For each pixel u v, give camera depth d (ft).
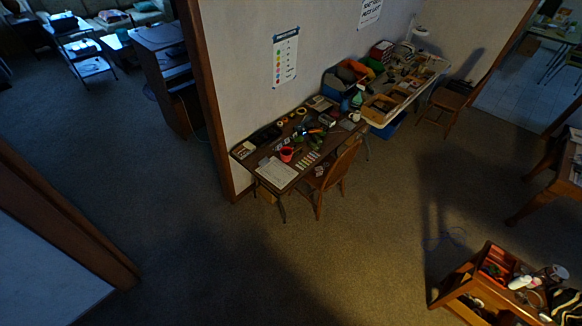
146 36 8.589
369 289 7.298
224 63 5.601
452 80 12.675
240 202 8.994
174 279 7.242
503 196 9.684
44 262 4.936
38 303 5.310
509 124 12.606
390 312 6.934
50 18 10.844
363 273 7.580
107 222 8.273
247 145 7.250
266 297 7.045
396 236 8.414
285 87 7.673
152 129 11.224
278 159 7.112
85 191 9.008
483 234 8.602
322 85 9.231
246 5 5.253
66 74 13.733
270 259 7.728
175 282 7.184
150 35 8.652
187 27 4.766
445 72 12.230
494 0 10.630
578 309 4.632
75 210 4.817
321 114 8.275
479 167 10.610
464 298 6.628
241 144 7.545
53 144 10.390
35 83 13.072
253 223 8.488
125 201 8.807
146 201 8.846
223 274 7.384
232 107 6.480
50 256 4.962
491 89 14.666
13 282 4.695
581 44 14.758
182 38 8.612
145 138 10.844
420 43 13.344
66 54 11.487
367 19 9.127
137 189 9.156
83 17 15.645
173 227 8.269
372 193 9.506
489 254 5.573
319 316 6.796
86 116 11.591
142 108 12.146
